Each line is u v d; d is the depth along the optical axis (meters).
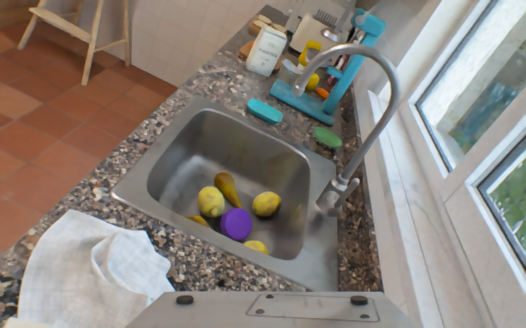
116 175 0.789
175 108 1.100
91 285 0.558
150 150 0.894
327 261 0.853
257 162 1.250
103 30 3.108
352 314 0.124
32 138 2.066
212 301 0.140
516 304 0.562
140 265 0.613
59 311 0.532
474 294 0.677
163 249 0.693
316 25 2.026
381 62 0.804
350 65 1.413
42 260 0.579
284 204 1.207
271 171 1.256
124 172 0.806
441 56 1.303
